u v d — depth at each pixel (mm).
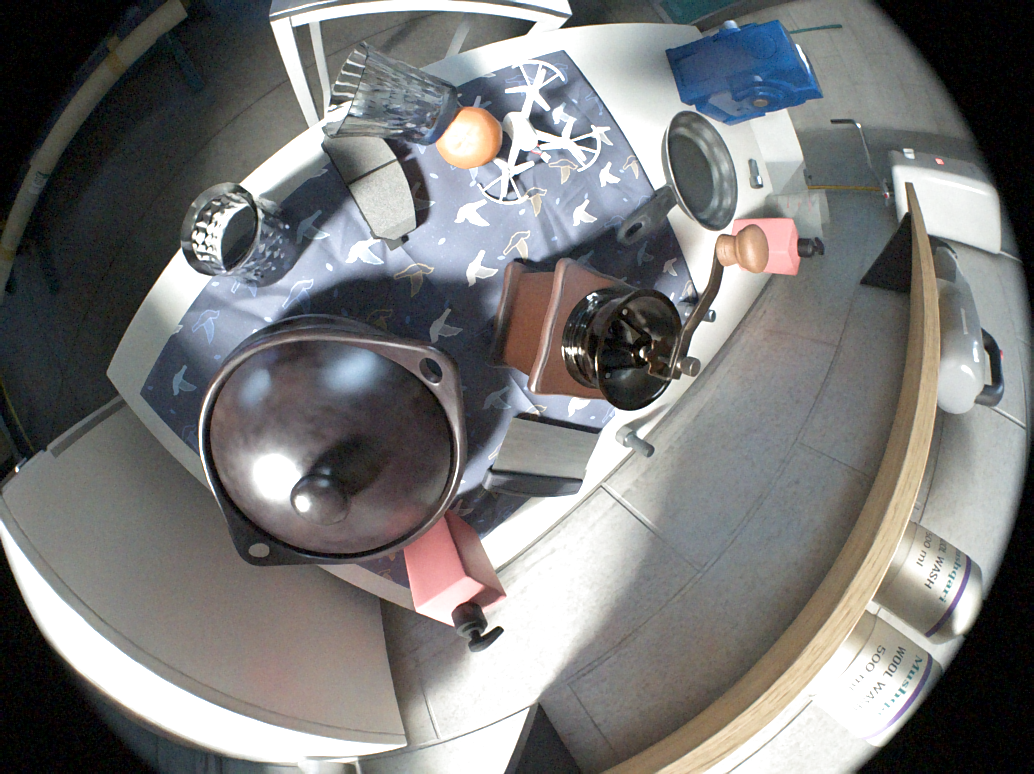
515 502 425
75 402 521
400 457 241
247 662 168
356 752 185
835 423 278
